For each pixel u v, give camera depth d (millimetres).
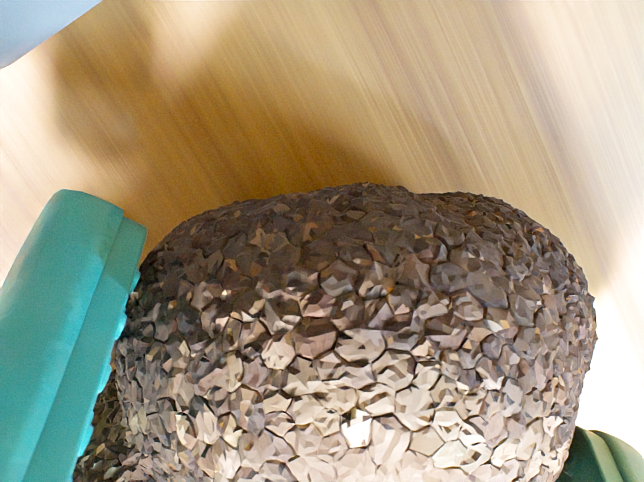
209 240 100
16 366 75
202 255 100
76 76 122
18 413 71
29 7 105
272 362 89
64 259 91
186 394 94
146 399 100
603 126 131
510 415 92
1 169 127
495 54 125
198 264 99
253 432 90
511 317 94
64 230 95
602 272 142
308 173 131
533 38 125
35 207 130
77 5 106
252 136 128
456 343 89
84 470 110
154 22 120
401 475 88
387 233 95
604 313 145
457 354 89
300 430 88
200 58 122
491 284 95
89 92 123
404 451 88
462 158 132
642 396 153
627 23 125
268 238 96
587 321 110
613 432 156
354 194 101
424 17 122
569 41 125
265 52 123
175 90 124
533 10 123
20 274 88
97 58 121
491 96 128
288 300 91
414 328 89
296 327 90
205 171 129
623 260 141
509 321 94
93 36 120
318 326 89
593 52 126
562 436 99
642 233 139
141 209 131
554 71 127
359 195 101
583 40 125
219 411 91
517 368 93
